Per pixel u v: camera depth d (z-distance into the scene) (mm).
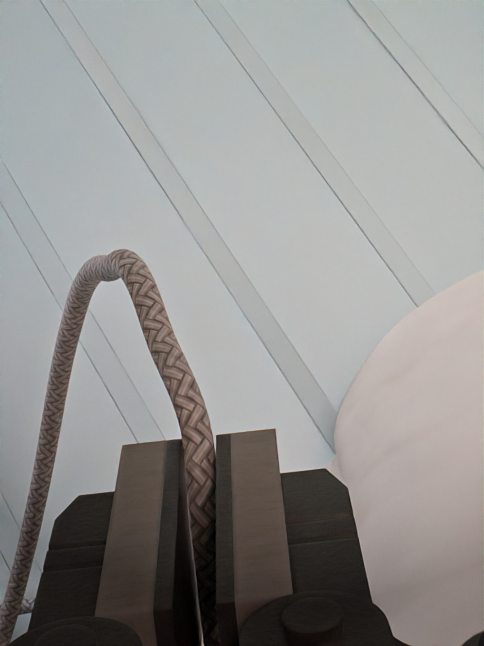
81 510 138
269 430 144
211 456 142
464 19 436
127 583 116
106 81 417
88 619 109
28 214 391
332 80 421
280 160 404
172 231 390
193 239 389
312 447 356
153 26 431
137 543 122
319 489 138
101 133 408
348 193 397
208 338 372
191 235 390
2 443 354
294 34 430
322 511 133
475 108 417
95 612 112
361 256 387
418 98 418
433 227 393
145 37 428
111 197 396
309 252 388
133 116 410
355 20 434
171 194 396
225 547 120
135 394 362
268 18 434
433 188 401
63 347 205
